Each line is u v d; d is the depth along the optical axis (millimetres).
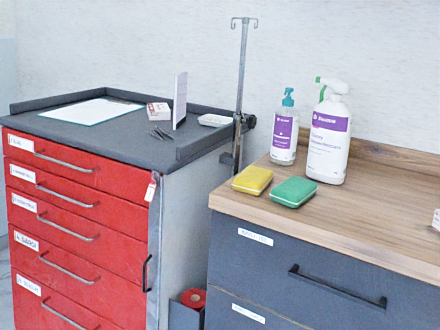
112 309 1133
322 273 829
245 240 913
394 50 1135
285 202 882
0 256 2072
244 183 930
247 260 920
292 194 878
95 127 1212
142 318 1078
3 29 1934
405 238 785
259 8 1319
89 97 1567
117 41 1662
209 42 1438
